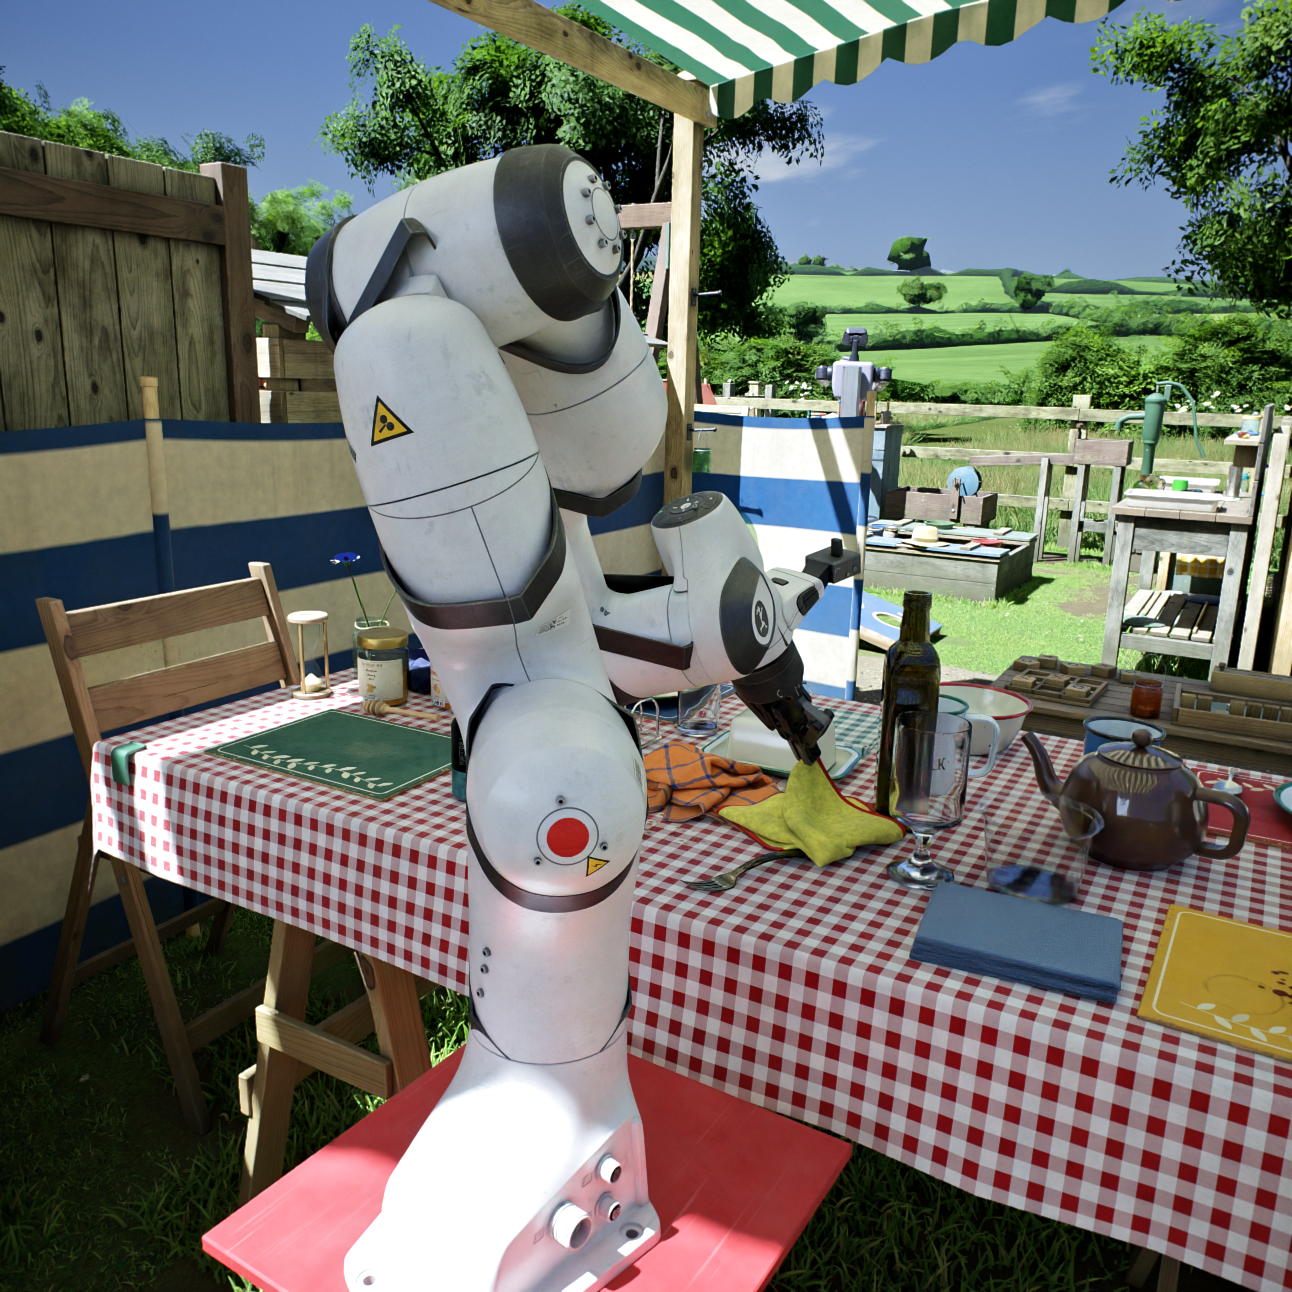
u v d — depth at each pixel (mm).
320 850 1216
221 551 2325
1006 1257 1552
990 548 6323
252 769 1327
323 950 2040
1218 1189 781
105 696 1746
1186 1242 797
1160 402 7289
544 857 597
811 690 3673
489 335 682
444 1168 698
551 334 746
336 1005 2120
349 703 1600
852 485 3657
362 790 1256
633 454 815
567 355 762
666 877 1067
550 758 599
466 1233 669
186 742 1416
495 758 619
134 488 2109
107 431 2038
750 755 1368
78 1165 1691
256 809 1262
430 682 1644
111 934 2187
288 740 1419
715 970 975
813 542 3781
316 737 1433
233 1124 1792
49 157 2026
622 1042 748
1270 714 2452
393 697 1576
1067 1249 1556
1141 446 16811
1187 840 1078
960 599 6278
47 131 27305
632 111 21781
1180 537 4344
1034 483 10572
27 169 1994
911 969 911
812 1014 929
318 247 698
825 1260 1488
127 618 1801
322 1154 821
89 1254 1523
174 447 2184
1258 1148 765
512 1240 669
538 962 687
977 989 883
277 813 1245
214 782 1298
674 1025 998
